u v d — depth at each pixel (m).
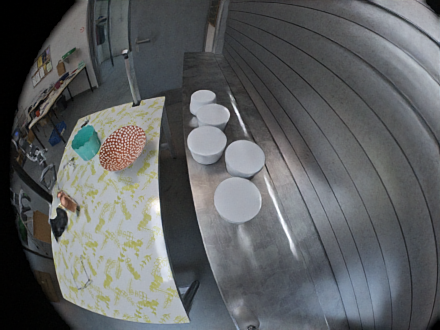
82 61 0.979
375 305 0.176
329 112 0.316
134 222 0.473
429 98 0.088
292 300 0.303
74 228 0.320
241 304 0.278
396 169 0.181
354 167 0.281
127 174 0.564
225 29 0.862
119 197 0.499
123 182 0.539
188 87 0.674
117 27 1.873
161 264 0.426
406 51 0.089
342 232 0.334
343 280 0.316
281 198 0.470
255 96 0.669
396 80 0.135
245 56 0.656
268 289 0.314
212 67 0.855
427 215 0.116
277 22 0.355
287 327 0.249
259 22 0.444
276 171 0.521
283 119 0.510
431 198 0.112
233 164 0.413
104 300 0.220
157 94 1.593
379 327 0.120
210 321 0.756
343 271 0.321
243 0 0.474
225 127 0.574
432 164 0.110
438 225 0.089
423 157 0.127
